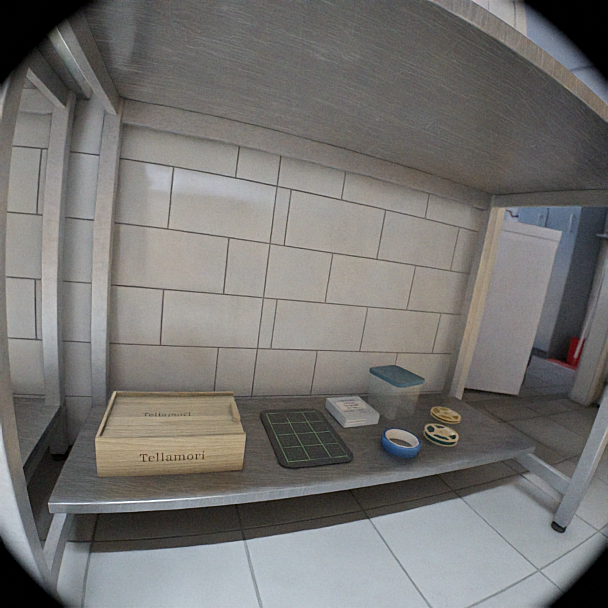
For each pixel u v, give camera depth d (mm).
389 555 655
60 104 582
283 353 976
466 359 1233
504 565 638
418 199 1011
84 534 577
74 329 770
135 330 822
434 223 1051
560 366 2473
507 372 1670
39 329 741
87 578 488
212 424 652
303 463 681
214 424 654
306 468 671
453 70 403
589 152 539
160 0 323
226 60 465
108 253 702
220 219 830
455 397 1166
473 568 630
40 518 580
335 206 926
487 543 703
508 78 389
